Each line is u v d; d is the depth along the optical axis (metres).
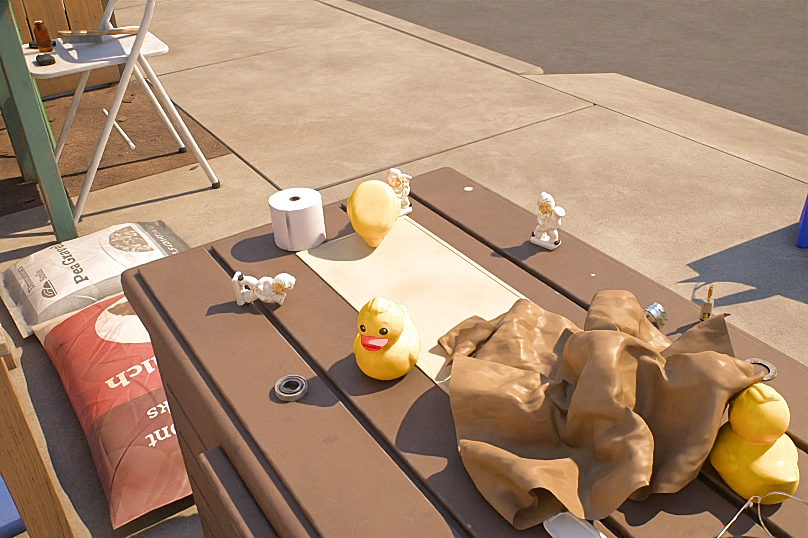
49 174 2.018
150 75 2.160
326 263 0.926
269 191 2.383
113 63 2.094
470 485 0.624
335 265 0.922
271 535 0.630
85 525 1.302
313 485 0.631
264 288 0.843
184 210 2.296
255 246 0.971
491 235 0.971
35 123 1.945
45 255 1.932
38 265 1.898
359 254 0.941
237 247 0.971
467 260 0.919
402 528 0.590
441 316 0.824
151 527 1.294
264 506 0.639
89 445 1.384
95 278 1.841
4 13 1.800
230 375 0.756
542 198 0.912
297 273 0.913
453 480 0.630
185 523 1.299
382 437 0.681
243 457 0.675
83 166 2.606
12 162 2.665
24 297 1.835
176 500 1.296
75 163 2.637
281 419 0.700
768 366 0.731
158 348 0.861
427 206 1.060
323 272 0.909
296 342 0.804
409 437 0.674
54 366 1.679
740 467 0.588
